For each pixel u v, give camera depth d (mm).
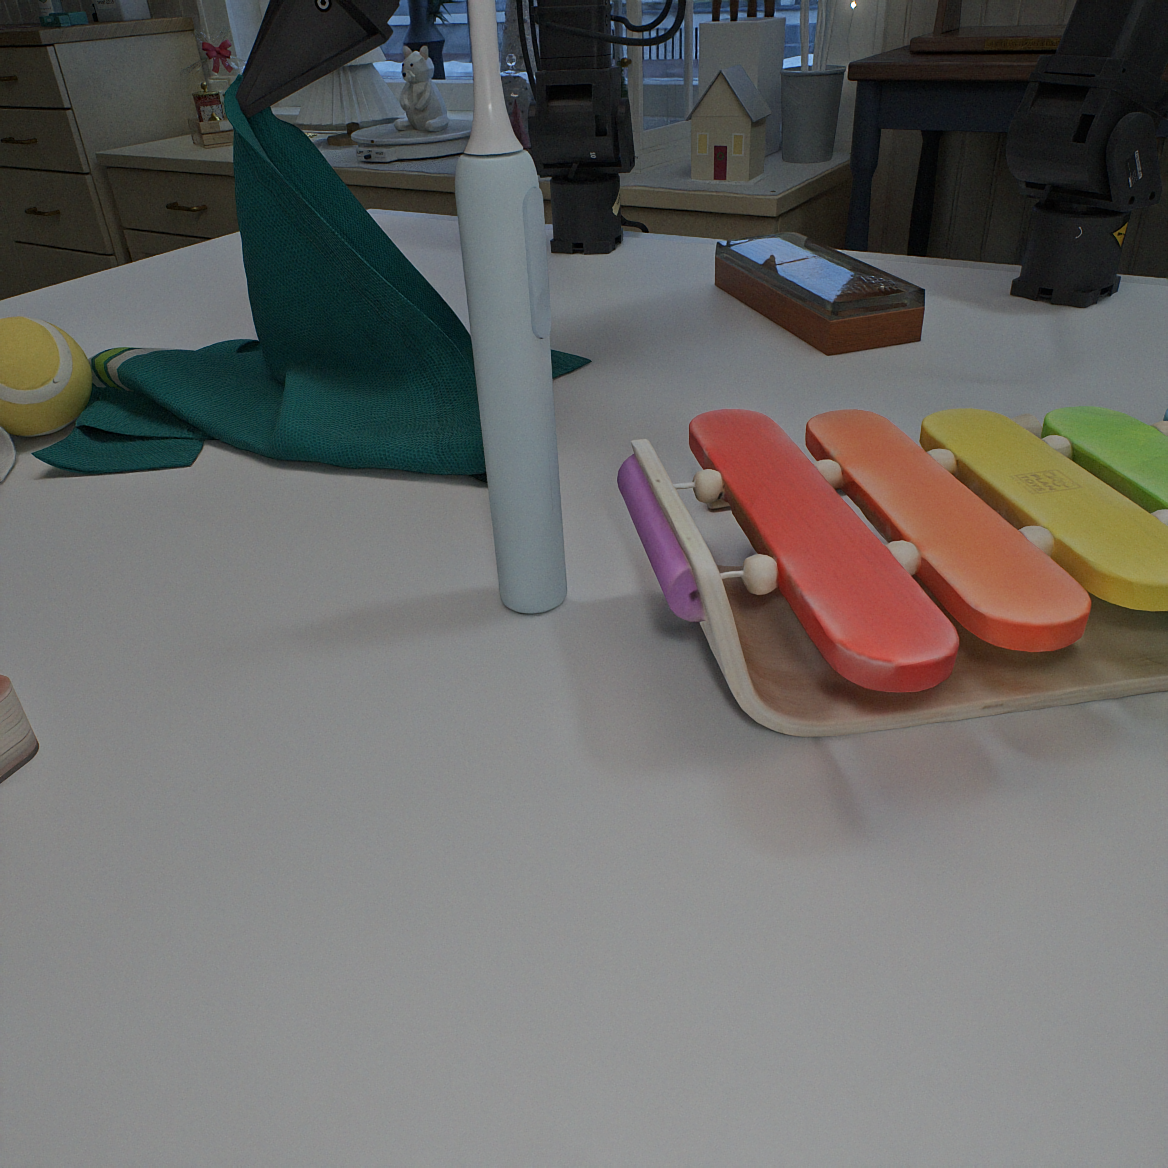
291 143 518
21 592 424
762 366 608
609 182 839
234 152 513
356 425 527
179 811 306
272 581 421
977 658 338
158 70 2698
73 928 270
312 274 540
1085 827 282
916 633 264
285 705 348
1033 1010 235
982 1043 228
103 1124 223
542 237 318
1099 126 598
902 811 291
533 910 267
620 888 272
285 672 365
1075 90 618
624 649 366
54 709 353
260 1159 214
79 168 2602
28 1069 235
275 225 527
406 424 522
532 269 318
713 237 1764
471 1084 226
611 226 859
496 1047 234
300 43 496
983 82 1441
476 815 298
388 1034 238
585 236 855
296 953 259
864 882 269
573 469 499
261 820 301
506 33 2094
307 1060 234
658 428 536
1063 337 624
